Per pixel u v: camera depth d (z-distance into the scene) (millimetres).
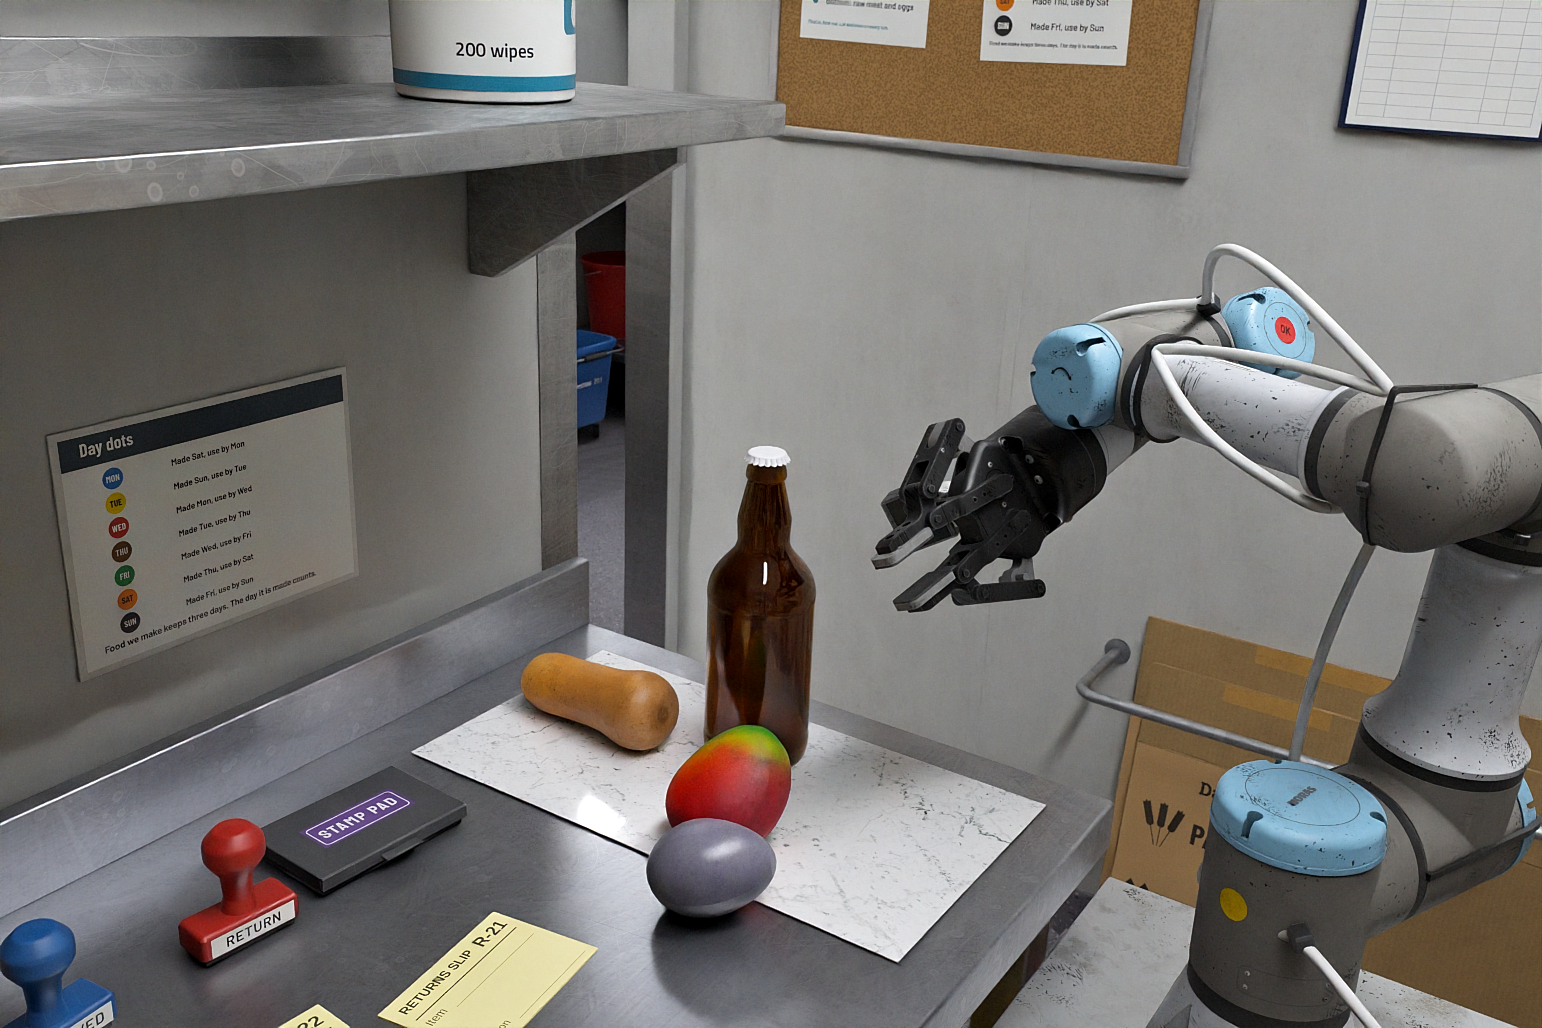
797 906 906
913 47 2084
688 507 2561
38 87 805
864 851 965
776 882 928
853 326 2276
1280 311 923
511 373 1181
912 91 2103
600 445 4695
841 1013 817
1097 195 2006
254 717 994
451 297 1107
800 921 894
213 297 934
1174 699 2108
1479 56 1700
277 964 839
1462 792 826
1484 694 815
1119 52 1926
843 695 2482
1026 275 2094
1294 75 1828
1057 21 1960
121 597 924
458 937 867
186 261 913
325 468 1038
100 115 732
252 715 993
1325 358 1898
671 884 870
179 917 876
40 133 654
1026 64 2000
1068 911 2343
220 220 926
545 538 1261
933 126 2099
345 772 1036
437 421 1124
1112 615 2163
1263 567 2017
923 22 2065
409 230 1058
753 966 853
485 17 866
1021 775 1070
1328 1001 801
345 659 1069
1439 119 1739
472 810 996
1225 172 1904
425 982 827
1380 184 1807
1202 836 2105
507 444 1196
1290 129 1847
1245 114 1872
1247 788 810
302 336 999
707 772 931
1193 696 2093
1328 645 835
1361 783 840
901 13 2080
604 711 1056
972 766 1079
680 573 2613
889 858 959
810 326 2320
